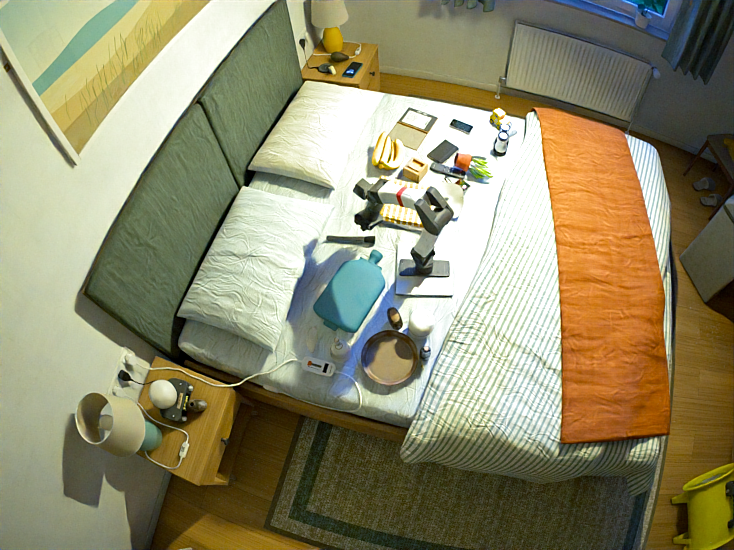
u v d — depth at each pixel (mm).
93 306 1272
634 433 1279
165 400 1416
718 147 2116
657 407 1319
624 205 1733
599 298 1535
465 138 2068
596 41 2289
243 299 1597
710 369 1881
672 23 1968
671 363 1945
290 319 1678
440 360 1501
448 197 1871
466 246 1776
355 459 1906
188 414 1539
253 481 1875
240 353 1622
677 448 1703
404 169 1926
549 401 1377
